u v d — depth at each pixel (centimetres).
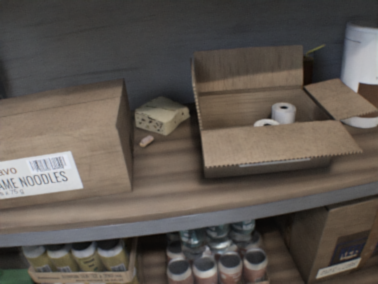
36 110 52.0
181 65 78.5
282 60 59.7
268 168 51.3
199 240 67.5
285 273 77.9
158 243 92.1
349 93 53.6
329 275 71.8
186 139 64.4
